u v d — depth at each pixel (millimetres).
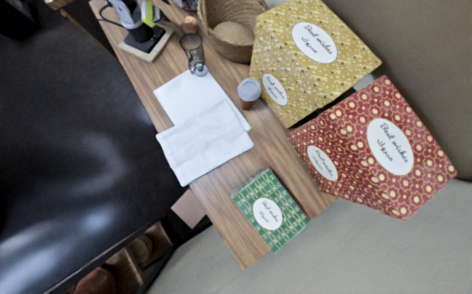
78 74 1484
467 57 204
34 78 1468
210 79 512
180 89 503
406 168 228
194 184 450
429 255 220
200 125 473
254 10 480
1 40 1551
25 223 1209
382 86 255
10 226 1200
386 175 226
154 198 1284
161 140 458
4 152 1318
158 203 1277
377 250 280
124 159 1337
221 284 466
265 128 485
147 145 1365
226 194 447
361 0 278
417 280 203
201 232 1149
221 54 515
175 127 456
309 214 441
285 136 482
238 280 440
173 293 569
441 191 297
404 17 240
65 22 1606
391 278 226
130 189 1291
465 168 276
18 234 1190
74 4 623
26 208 1233
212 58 528
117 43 534
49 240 1191
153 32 509
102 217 1241
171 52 530
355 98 249
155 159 1344
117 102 1435
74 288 652
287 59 279
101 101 1434
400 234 278
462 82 223
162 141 460
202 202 441
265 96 471
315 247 385
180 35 544
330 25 276
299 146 433
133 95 1451
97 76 1483
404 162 230
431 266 207
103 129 1383
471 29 188
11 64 1495
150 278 763
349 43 269
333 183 362
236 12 521
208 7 475
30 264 1150
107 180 1299
